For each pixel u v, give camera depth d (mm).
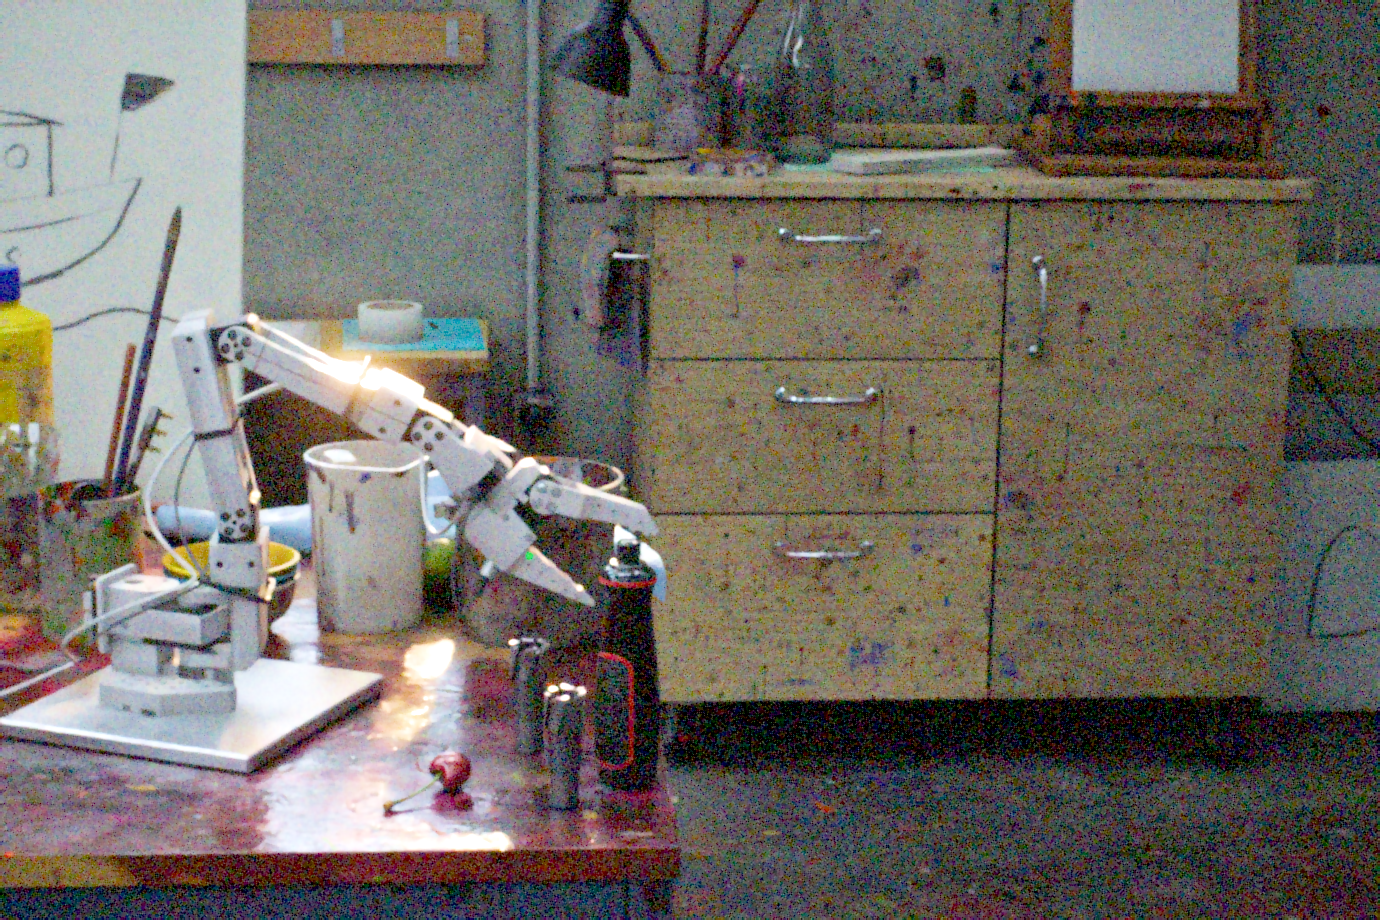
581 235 4076
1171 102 3717
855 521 3704
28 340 2012
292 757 1638
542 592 1858
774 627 3730
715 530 3692
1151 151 3972
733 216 3593
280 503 4137
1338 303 4160
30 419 2026
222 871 1479
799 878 3406
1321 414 4129
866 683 3760
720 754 3882
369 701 1750
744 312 3624
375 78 3998
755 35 4026
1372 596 4109
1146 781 3793
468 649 1871
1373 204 4158
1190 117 3769
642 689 1574
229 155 2352
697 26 4016
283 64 3983
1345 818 3654
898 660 3755
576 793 1556
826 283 3624
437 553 1966
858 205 3602
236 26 2353
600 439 4152
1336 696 4112
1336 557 4102
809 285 3622
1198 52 3749
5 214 2351
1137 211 3633
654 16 4008
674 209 3585
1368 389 4152
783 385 3652
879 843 3534
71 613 1857
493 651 1867
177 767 1616
